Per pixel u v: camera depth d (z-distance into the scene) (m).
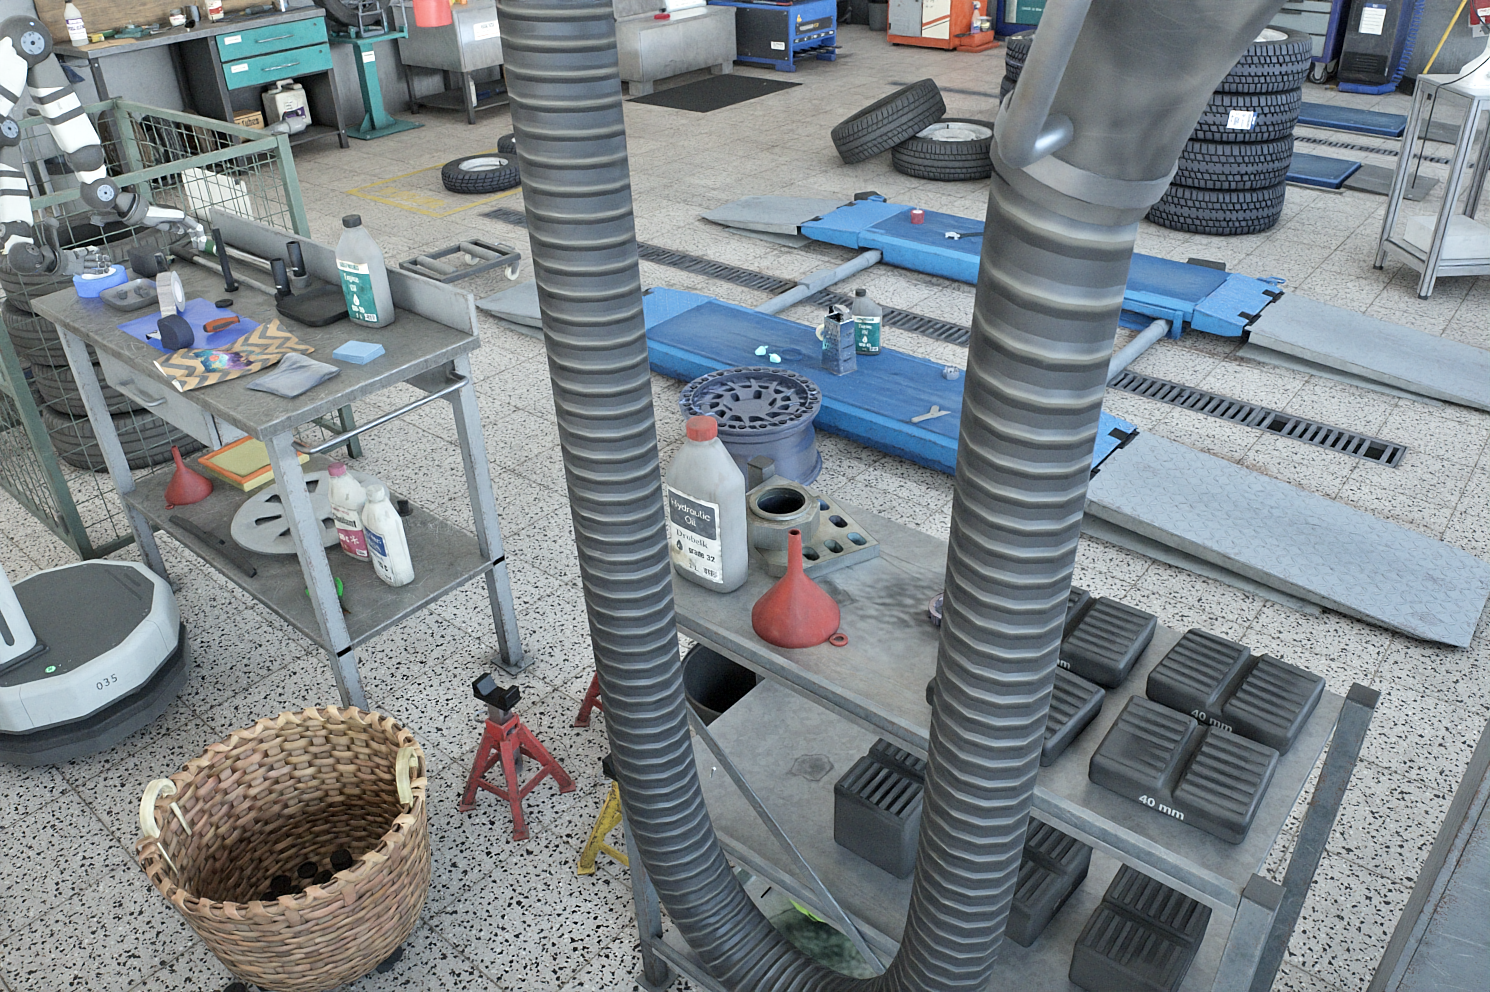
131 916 2.067
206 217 3.600
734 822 1.591
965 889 0.811
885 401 3.511
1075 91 0.497
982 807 0.762
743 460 3.239
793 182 6.122
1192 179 5.055
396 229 5.676
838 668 1.298
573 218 0.773
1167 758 1.101
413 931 2.029
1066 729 1.151
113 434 2.744
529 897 2.089
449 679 2.640
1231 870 1.026
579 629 2.789
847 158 6.248
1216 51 0.468
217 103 6.681
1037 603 0.668
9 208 2.346
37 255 2.361
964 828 0.779
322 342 2.243
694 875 1.098
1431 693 2.463
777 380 3.476
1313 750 1.152
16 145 2.368
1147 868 1.038
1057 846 1.431
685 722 1.048
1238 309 4.104
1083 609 1.325
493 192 6.183
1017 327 0.577
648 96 8.192
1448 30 7.423
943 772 0.769
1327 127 6.912
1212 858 1.039
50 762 2.378
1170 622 2.724
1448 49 7.732
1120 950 1.296
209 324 2.294
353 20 7.184
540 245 0.793
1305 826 1.291
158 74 6.739
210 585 3.007
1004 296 0.576
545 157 0.754
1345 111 7.136
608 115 0.751
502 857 2.174
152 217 2.144
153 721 2.540
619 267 0.803
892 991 0.942
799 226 5.447
